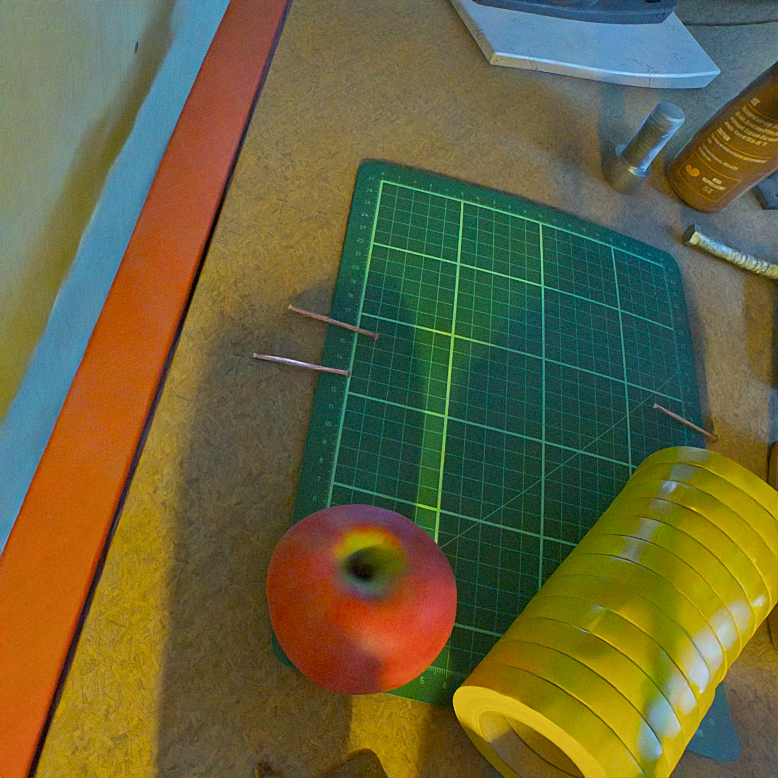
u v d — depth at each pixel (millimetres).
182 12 546
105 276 538
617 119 444
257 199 375
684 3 527
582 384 332
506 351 337
